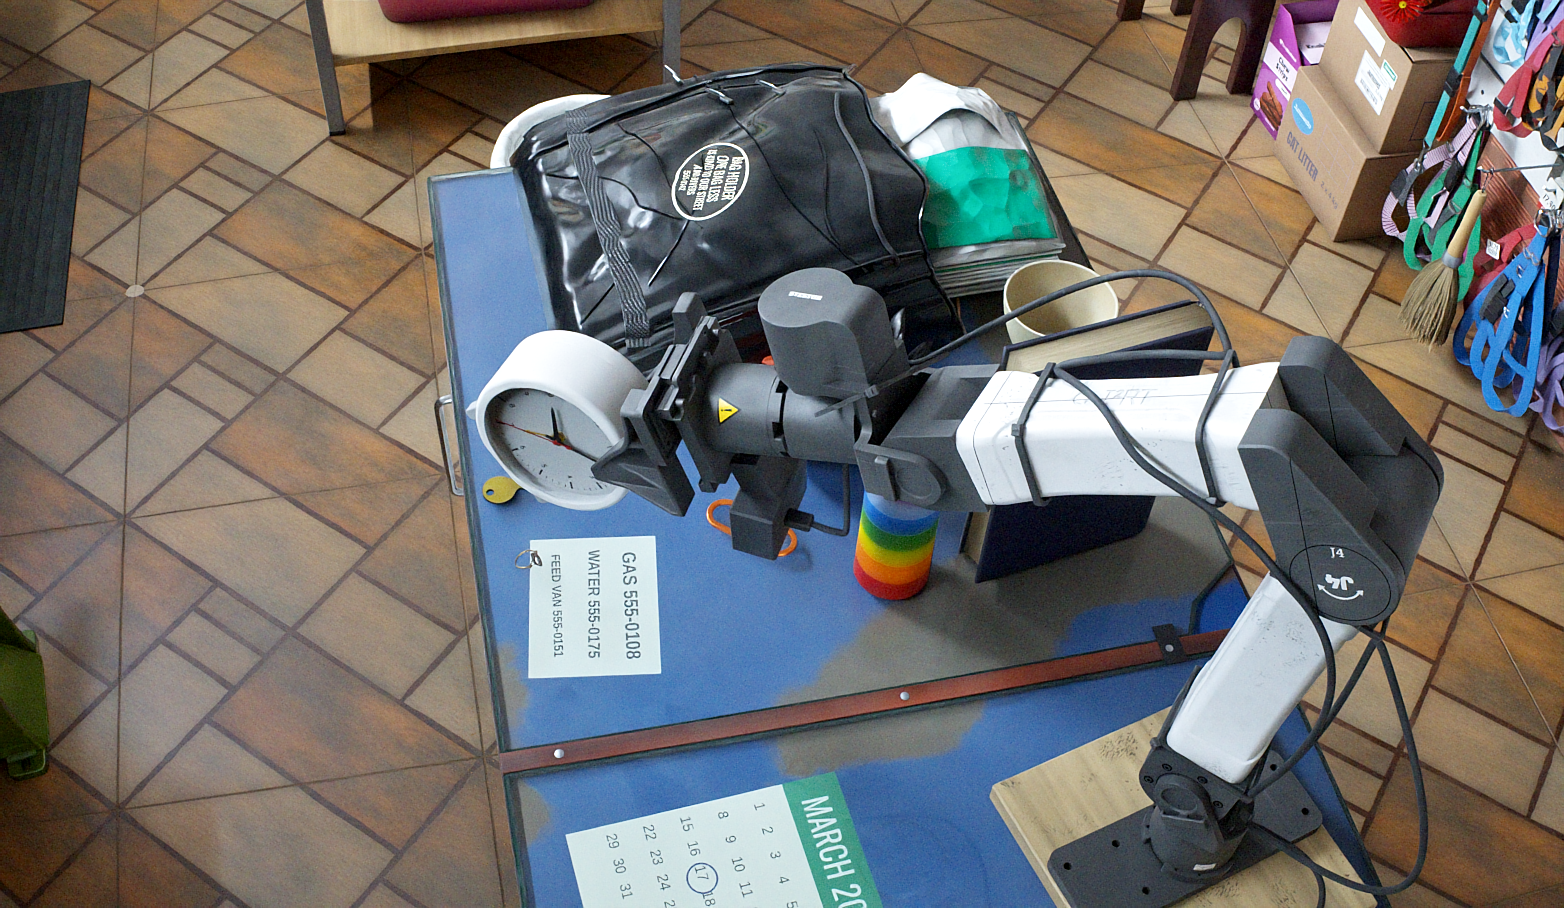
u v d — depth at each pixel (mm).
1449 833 2163
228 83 3119
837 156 1439
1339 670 2333
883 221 1398
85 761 2164
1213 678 948
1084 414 871
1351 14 2790
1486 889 2109
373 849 2104
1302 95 2942
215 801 2136
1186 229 2935
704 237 1395
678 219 1412
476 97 3105
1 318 2688
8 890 2034
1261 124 3147
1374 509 789
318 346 2674
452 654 2303
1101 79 3214
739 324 1374
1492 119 2610
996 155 1477
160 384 2609
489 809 2149
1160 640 1253
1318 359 809
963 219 1439
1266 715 941
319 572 2384
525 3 2980
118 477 2483
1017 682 1225
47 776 2145
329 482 2492
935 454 927
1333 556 795
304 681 2263
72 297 2731
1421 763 2235
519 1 2973
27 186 2906
